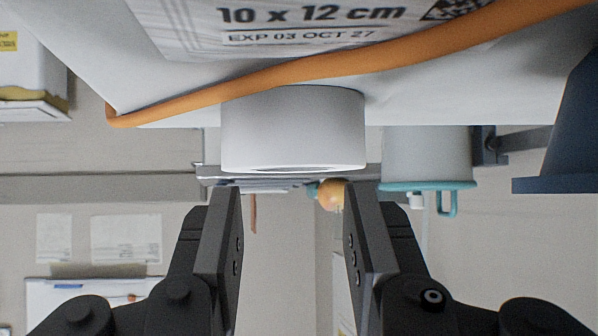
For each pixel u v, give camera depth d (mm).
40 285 1906
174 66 122
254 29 84
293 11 76
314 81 141
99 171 1934
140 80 136
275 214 1941
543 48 109
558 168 103
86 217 1929
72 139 1934
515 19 67
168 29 88
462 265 787
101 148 1936
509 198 657
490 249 705
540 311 74
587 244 517
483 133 612
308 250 1940
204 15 79
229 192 121
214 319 91
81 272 1925
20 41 1555
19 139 1931
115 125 201
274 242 1939
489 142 601
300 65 108
